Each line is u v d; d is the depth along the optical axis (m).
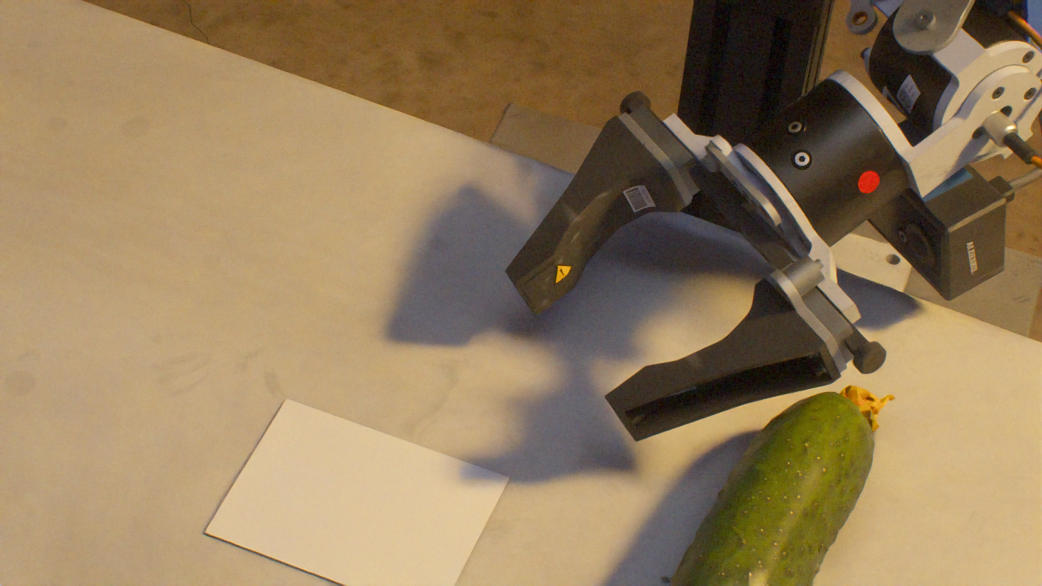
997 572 0.844
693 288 0.940
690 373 0.813
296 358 0.903
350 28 2.154
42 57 1.022
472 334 0.916
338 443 0.872
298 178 0.974
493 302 0.929
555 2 2.194
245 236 0.949
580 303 0.931
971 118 0.830
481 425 0.883
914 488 0.871
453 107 2.082
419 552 0.838
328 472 0.862
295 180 0.973
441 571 0.832
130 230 0.948
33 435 0.869
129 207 0.958
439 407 0.889
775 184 0.831
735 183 0.850
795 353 0.799
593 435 0.882
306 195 0.967
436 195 0.971
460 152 0.990
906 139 0.880
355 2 2.181
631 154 0.883
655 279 0.942
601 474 0.869
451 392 0.894
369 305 0.925
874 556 0.847
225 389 0.890
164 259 0.937
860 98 0.835
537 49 2.144
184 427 0.876
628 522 0.854
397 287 0.932
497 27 2.164
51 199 0.959
